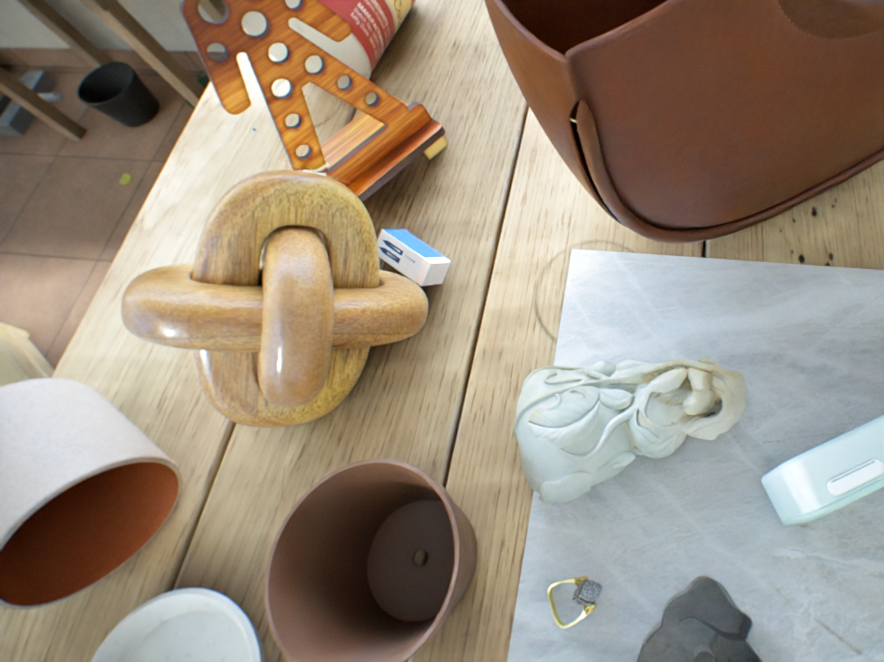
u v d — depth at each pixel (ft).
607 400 0.927
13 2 4.983
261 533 0.982
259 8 0.953
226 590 0.946
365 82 1.127
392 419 1.054
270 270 0.826
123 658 0.894
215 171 1.341
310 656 0.728
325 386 1.001
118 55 5.444
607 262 1.161
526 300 1.140
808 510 0.756
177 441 1.063
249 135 1.383
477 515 0.971
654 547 0.928
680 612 0.886
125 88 5.281
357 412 1.064
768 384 1.031
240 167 1.341
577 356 1.079
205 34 0.918
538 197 1.245
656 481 0.972
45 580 0.893
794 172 0.995
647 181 0.816
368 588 0.924
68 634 0.931
